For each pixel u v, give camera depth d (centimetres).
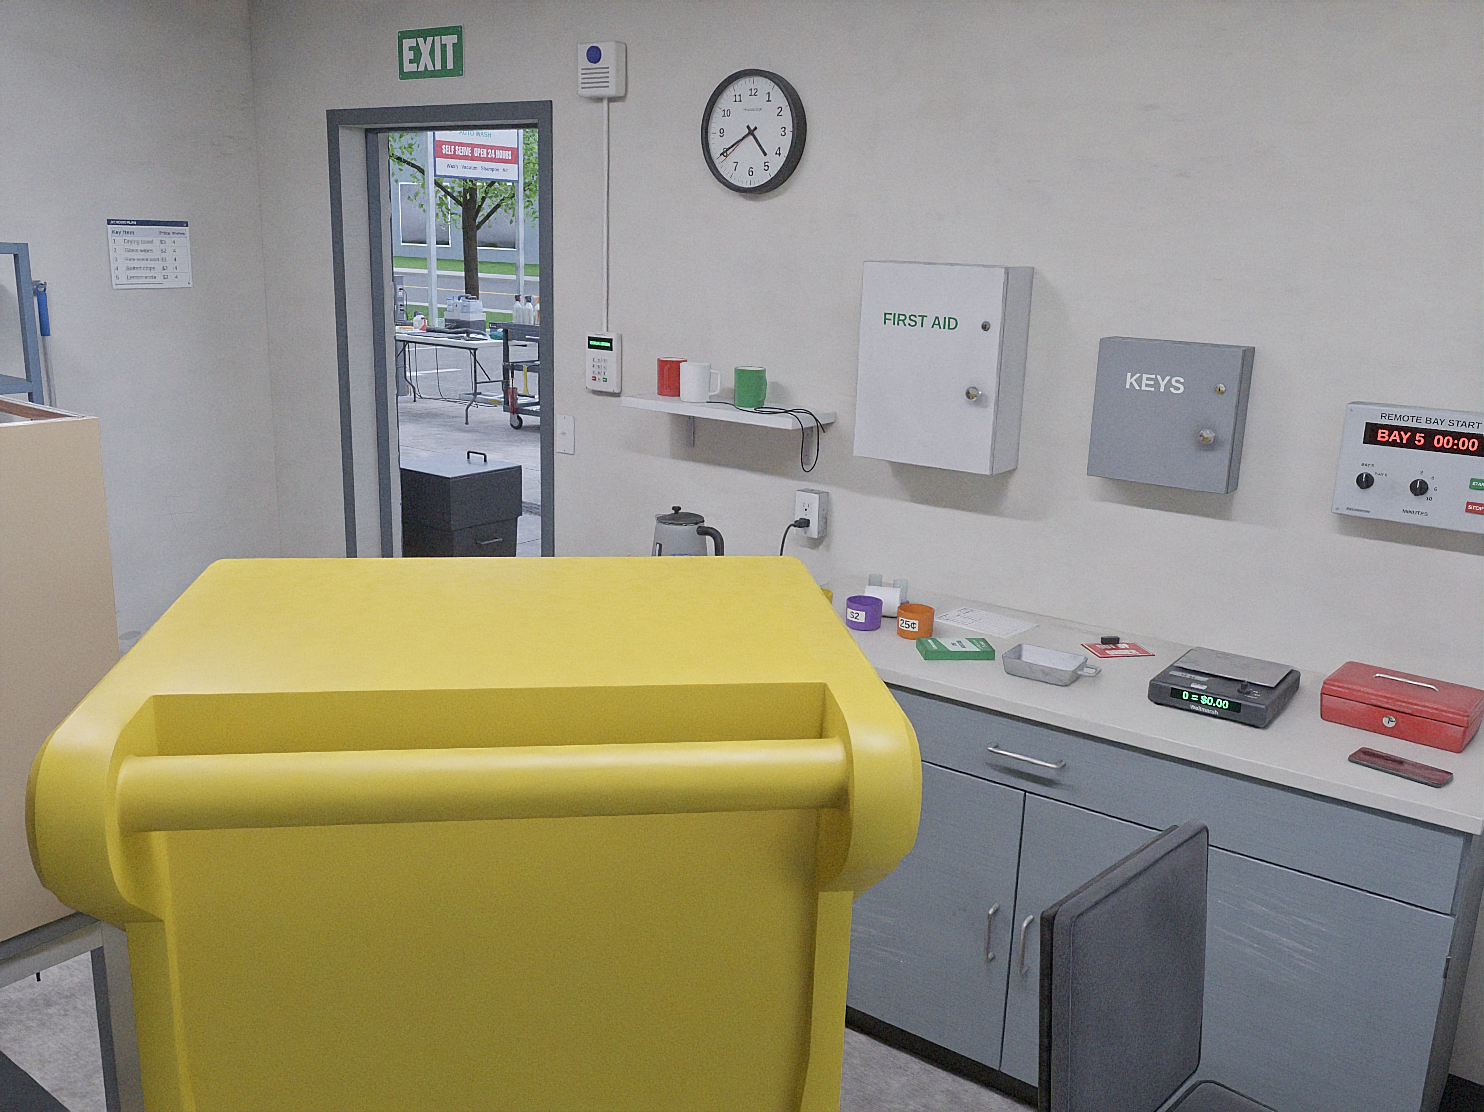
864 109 306.1
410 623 148.1
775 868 139.8
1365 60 242.6
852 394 322.1
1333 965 219.6
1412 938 211.1
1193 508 276.8
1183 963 194.6
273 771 117.3
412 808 118.8
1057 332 287.7
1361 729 235.8
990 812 254.1
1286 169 254.0
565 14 354.7
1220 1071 235.2
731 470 349.0
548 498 390.8
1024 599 304.3
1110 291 279.0
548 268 373.9
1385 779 214.1
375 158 430.7
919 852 265.9
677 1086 145.3
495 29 370.9
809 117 315.2
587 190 361.3
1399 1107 217.3
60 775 112.2
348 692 127.8
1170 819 232.2
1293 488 264.0
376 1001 137.1
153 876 125.2
